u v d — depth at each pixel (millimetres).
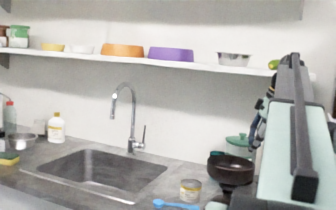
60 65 1766
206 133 1480
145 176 1484
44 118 1855
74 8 1689
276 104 509
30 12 1813
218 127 1454
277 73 699
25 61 1867
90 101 1713
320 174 331
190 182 1121
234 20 1374
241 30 1367
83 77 1714
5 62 1892
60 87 1783
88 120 1731
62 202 1048
